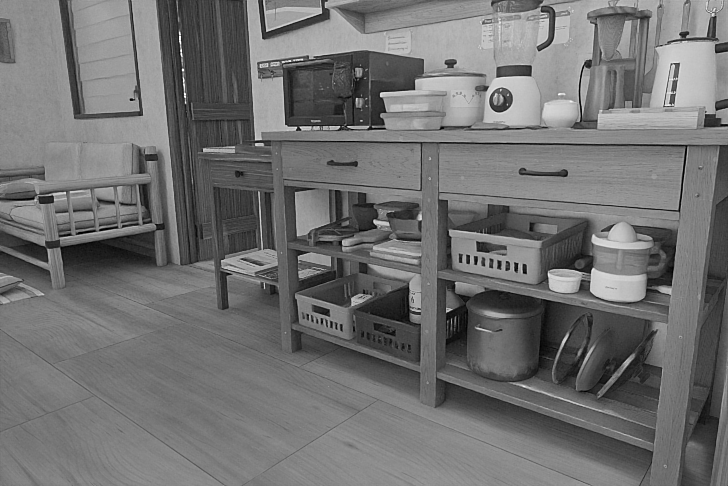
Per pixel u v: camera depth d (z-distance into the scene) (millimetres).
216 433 1650
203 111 3563
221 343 2331
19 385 1981
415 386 1922
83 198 3360
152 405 1823
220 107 3658
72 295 3036
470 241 1619
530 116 1551
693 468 1449
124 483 1426
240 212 3920
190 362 2149
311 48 2533
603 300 1377
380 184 1750
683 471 1437
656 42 1564
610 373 1541
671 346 1268
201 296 2979
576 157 1331
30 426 1707
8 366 2142
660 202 1228
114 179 3323
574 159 1335
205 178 3660
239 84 3772
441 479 1420
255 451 1556
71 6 4147
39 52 4301
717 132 1112
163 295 3008
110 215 3409
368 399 1838
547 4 1784
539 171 1398
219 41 3607
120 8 3693
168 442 1608
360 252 1933
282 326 2220
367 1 2048
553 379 1590
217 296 2754
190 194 3619
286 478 1435
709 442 1563
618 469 1449
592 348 1508
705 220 1179
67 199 3151
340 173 1856
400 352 1852
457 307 1964
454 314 1942
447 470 1457
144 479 1441
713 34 1474
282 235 2118
